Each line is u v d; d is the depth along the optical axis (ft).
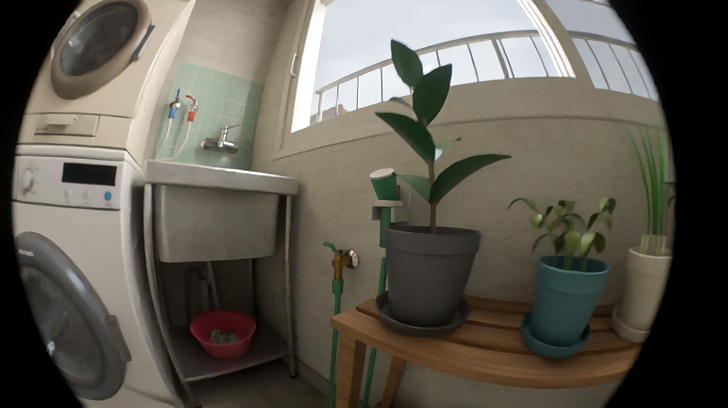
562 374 0.215
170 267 2.377
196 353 1.628
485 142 1.113
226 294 3.073
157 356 1.015
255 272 3.178
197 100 2.584
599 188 0.550
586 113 0.570
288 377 2.187
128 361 0.615
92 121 0.652
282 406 1.598
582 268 0.457
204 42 2.412
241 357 1.840
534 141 0.879
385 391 1.275
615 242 0.427
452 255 0.683
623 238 0.374
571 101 0.653
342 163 1.954
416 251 0.730
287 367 2.412
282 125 2.816
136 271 1.161
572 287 0.342
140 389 0.575
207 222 1.650
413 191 1.467
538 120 0.844
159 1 0.726
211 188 1.595
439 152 0.899
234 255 1.860
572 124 0.666
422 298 0.737
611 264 0.428
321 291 2.066
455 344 0.615
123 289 0.777
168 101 2.207
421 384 1.215
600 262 0.347
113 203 0.770
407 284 0.774
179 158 2.493
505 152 1.022
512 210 0.990
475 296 1.095
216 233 1.719
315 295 2.129
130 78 0.853
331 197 2.029
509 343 0.520
